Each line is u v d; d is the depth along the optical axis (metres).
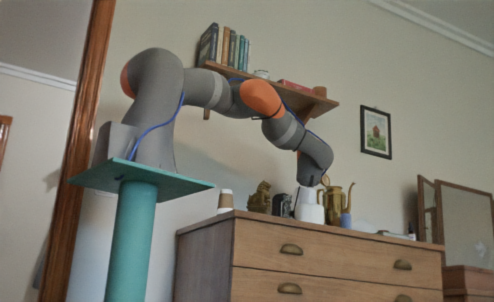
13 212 4.068
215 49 2.245
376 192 2.742
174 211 2.141
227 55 2.269
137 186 1.482
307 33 2.802
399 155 2.907
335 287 1.808
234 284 1.618
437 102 3.208
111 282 1.399
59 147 4.388
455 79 3.368
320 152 2.042
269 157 2.455
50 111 4.431
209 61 2.176
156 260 2.047
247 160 2.389
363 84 2.915
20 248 4.023
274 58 2.636
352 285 1.848
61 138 4.417
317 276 1.807
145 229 1.459
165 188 1.558
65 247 1.872
